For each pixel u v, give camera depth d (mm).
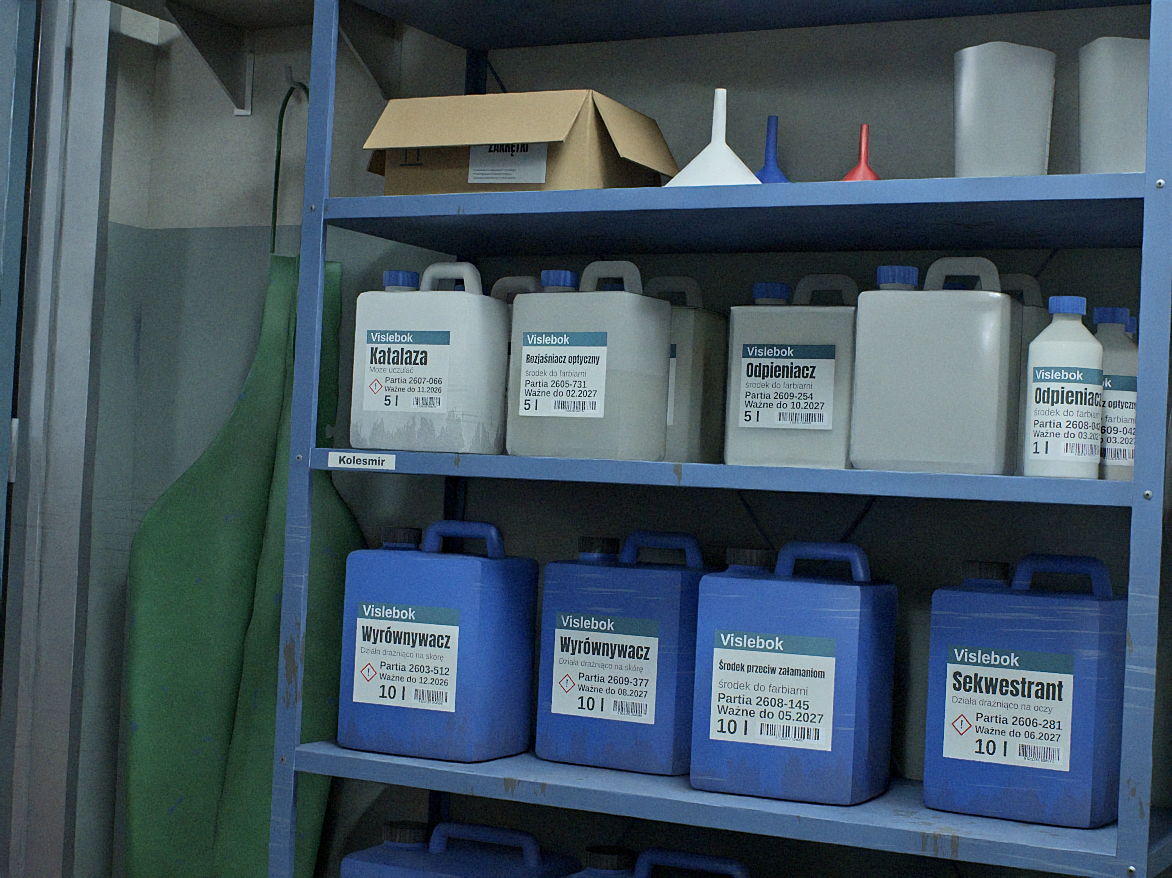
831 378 2599
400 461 2650
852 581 2493
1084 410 2277
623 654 2657
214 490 3210
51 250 3335
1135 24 2633
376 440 2726
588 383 2584
